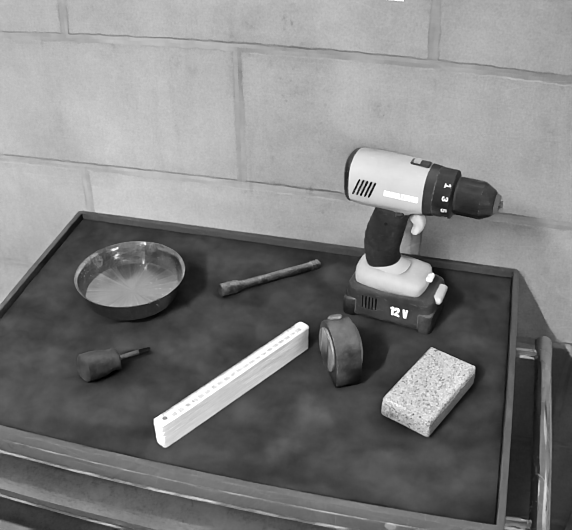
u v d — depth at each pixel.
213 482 0.831
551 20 0.929
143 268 1.135
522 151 1.035
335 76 1.041
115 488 0.869
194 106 1.117
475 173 1.070
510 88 0.991
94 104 1.154
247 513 0.843
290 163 1.132
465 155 1.059
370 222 1.009
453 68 0.995
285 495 0.814
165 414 0.873
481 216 0.932
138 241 1.137
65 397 0.940
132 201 1.237
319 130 1.091
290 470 0.852
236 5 1.017
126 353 0.984
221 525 0.830
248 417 0.917
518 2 0.927
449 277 1.135
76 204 1.268
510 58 0.969
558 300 1.150
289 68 1.050
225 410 0.926
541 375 1.061
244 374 0.934
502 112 1.012
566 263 1.112
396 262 1.030
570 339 1.183
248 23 1.028
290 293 1.107
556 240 1.096
